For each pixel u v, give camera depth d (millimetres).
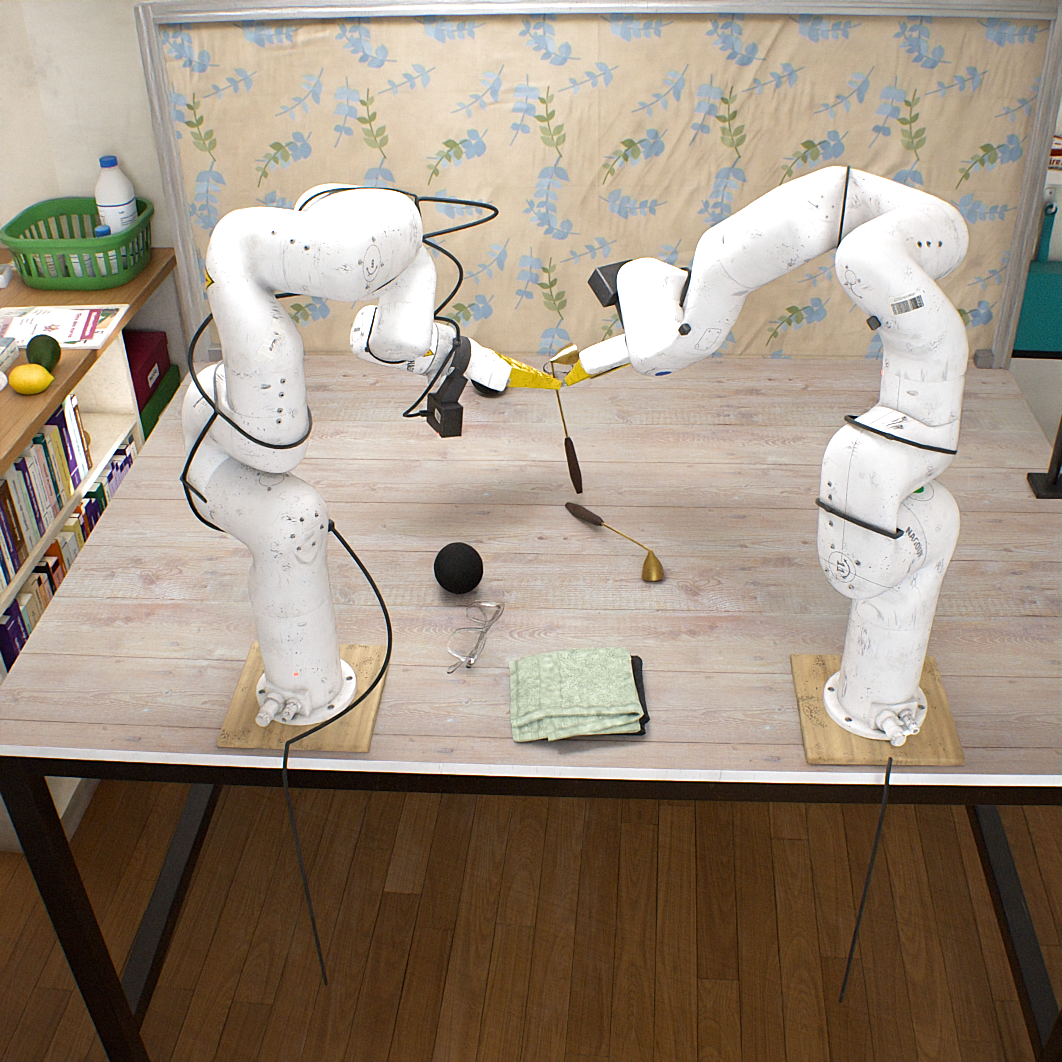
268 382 1271
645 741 1480
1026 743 1456
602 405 2158
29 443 2282
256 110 2086
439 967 2234
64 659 1626
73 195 2843
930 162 2064
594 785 1477
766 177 2099
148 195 2826
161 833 2510
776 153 2075
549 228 2177
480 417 2133
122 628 1678
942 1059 2046
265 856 2457
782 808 2532
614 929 2296
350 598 1723
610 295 1636
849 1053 2064
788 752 1458
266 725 1468
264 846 2479
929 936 2257
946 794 1453
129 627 1679
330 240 1229
